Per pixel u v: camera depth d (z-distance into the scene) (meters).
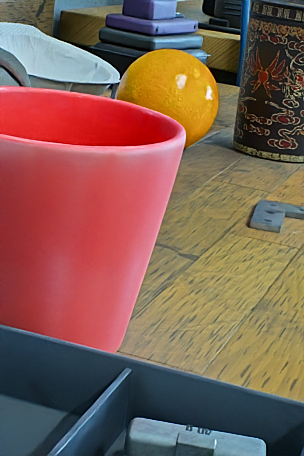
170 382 0.344
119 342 0.418
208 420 0.343
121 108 0.445
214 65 1.225
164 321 0.463
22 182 0.356
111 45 1.039
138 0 1.030
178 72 0.761
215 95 0.781
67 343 0.353
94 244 0.373
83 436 0.308
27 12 1.170
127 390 0.347
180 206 0.654
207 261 0.554
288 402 0.332
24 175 0.355
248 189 0.720
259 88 0.811
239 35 1.257
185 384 0.342
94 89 0.840
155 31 1.019
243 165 0.792
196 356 0.430
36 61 0.915
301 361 0.440
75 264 0.374
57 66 0.916
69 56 0.914
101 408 0.321
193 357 0.429
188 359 0.426
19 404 0.363
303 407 0.331
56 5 1.292
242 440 0.315
